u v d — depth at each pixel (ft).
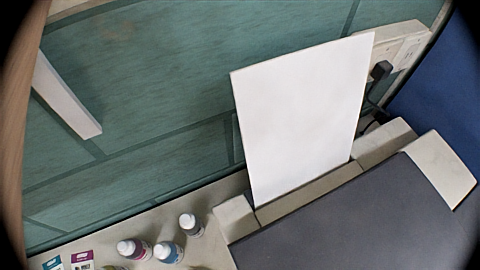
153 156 1.183
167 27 0.673
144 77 0.780
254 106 0.851
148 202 1.604
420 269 0.899
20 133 0.188
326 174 1.393
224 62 0.890
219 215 1.207
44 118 0.702
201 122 1.139
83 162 0.968
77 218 1.328
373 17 1.047
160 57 0.746
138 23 0.621
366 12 0.996
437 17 1.280
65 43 0.560
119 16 0.580
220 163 1.614
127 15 0.588
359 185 1.116
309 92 0.933
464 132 1.513
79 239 1.481
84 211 1.301
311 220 1.025
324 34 1.010
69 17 0.516
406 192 1.095
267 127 0.943
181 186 1.639
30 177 0.871
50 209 1.121
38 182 0.920
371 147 1.444
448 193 1.136
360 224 1.014
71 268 1.374
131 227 1.545
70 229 1.398
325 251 0.954
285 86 0.861
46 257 1.393
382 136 1.491
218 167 1.652
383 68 1.095
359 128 2.025
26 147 0.748
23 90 0.212
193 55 0.800
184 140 1.193
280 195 1.296
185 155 1.317
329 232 0.997
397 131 1.516
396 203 1.066
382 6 1.006
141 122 0.947
